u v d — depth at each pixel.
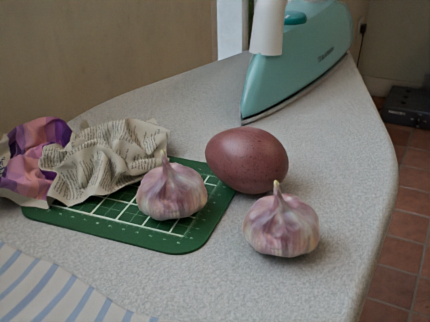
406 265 1.616
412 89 2.497
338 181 0.477
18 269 0.393
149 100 0.642
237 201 0.457
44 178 0.489
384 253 1.666
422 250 1.672
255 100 0.574
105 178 0.459
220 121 0.587
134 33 0.779
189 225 0.427
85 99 0.709
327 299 0.357
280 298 0.359
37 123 0.527
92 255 0.404
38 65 0.616
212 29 1.013
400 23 2.437
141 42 0.801
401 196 1.921
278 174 0.434
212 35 1.019
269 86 0.584
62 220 0.439
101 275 0.385
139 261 0.396
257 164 0.427
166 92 0.661
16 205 0.464
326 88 0.652
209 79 0.691
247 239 0.391
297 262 0.389
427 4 2.343
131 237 0.417
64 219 0.440
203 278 0.378
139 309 0.355
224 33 1.893
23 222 0.443
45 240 0.422
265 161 0.428
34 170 0.490
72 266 0.394
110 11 0.716
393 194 0.462
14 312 0.356
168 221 0.432
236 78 0.690
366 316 1.452
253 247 0.386
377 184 0.470
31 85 0.613
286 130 0.563
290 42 0.605
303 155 0.518
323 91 0.645
